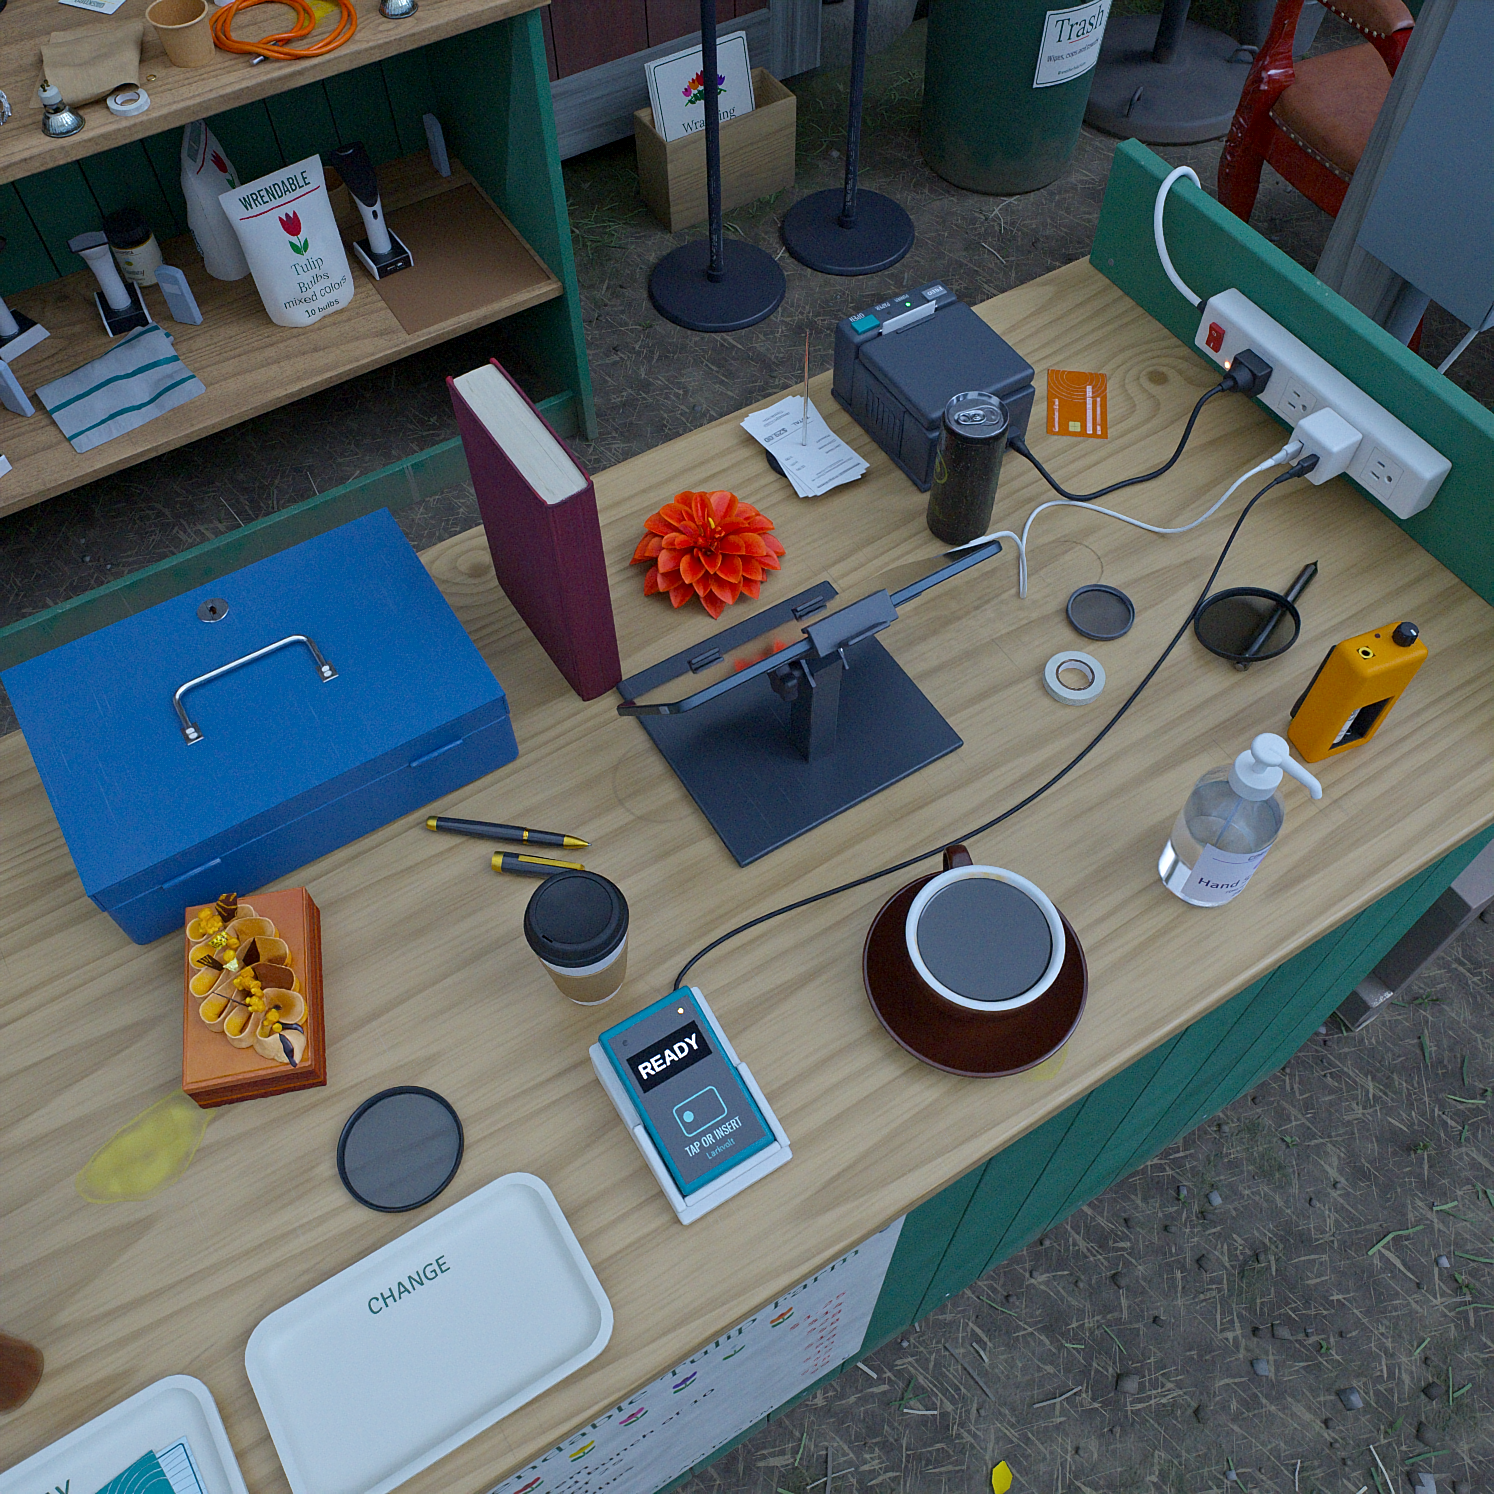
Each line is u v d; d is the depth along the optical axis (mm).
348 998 938
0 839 1008
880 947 938
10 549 2346
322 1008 927
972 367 1148
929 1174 871
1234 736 1050
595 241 2786
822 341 2618
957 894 904
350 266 2223
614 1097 866
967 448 1058
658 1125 846
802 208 2811
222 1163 877
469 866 993
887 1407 1612
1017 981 870
